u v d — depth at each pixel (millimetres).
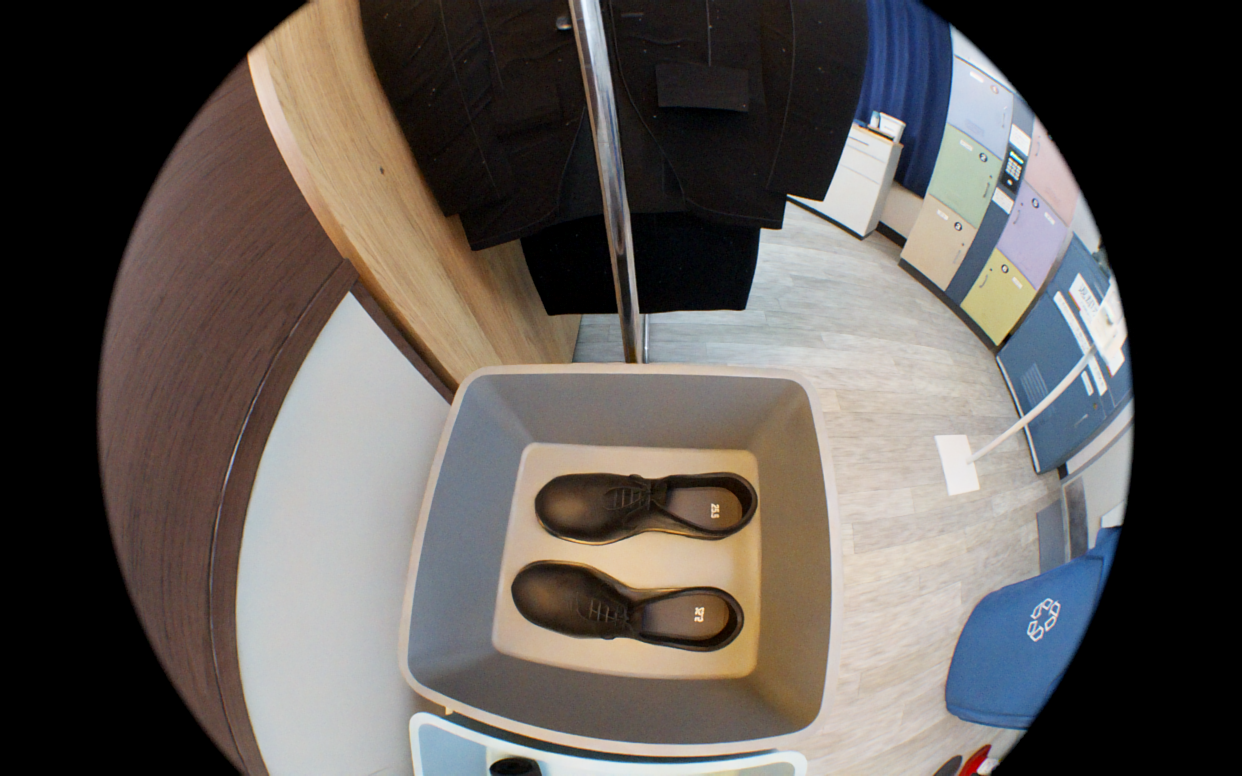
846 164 1226
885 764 293
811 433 288
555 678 292
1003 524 602
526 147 295
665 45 171
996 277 739
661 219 534
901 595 652
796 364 1129
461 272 456
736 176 318
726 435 424
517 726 175
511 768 225
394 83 158
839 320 1223
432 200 346
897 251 1524
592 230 562
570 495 403
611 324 1326
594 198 400
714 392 347
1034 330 573
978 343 1068
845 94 163
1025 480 630
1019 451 710
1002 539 574
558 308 769
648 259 616
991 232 618
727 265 618
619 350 1249
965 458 795
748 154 286
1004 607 324
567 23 144
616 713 218
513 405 413
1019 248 472
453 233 415
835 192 1452
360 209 227
